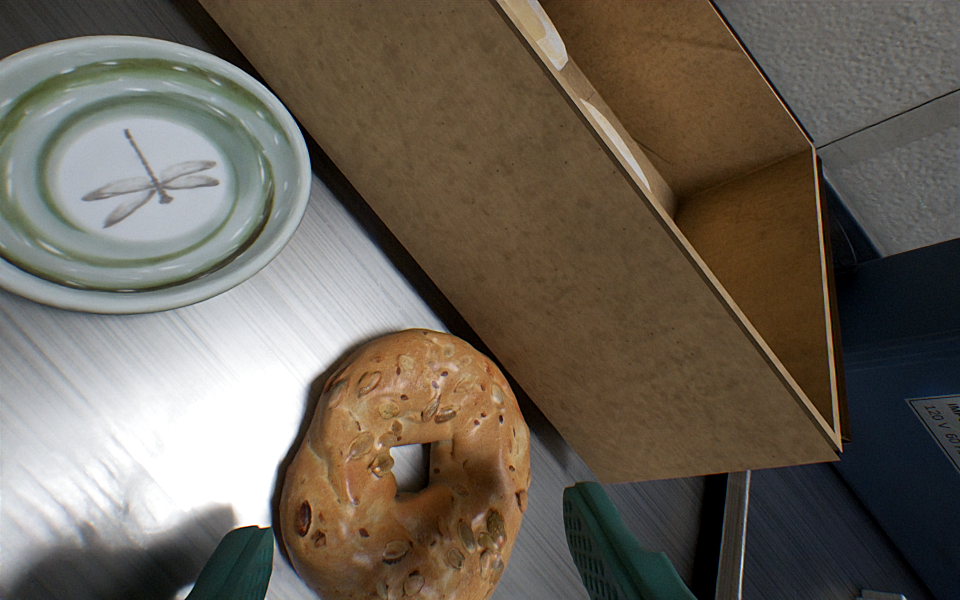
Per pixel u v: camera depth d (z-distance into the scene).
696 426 0.174
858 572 0.304
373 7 0.156
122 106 0.164
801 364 0.195
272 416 0.160
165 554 0.130
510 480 0.173
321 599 0.138
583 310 0.173
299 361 0.173
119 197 0.152
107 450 0.132
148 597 0.125
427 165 0.175
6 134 0.138
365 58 0.166
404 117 0.170
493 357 0.227
